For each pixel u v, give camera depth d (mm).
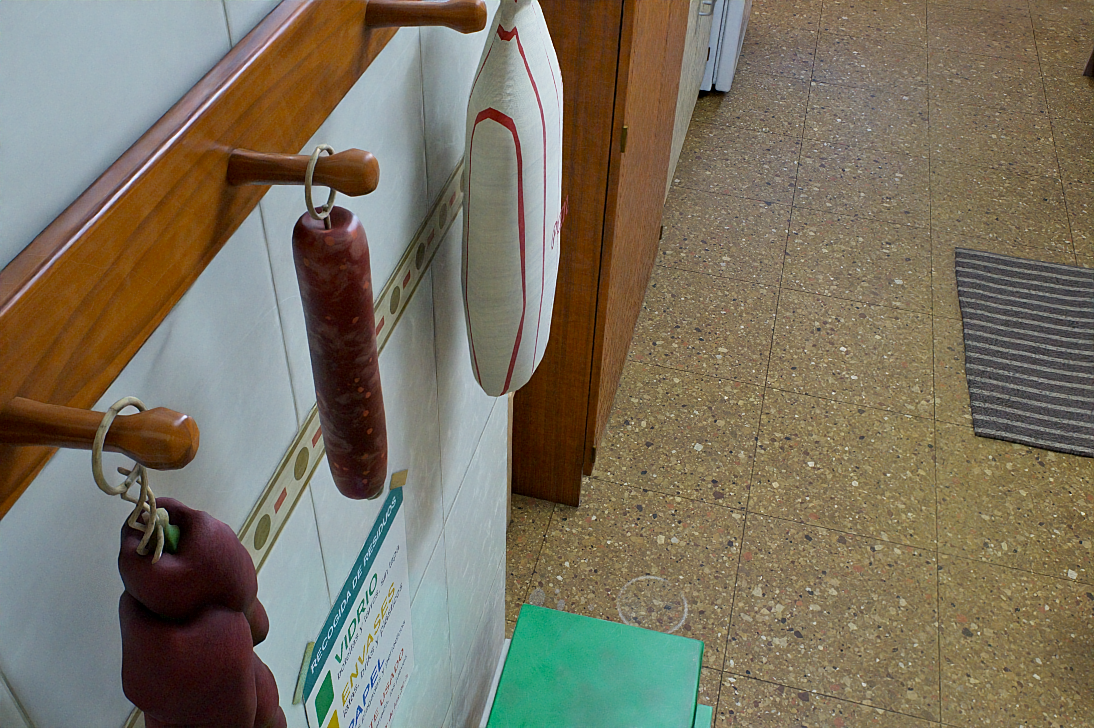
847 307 2810
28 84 368
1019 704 1976
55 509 432
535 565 2164
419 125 789
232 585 417
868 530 2263
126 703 522
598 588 2129
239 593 423
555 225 887
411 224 816
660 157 2329
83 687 480
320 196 634
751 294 2835
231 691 433
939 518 2295
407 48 732
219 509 583
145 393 483
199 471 550
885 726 1933
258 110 502
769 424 2483
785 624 2084
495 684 1438
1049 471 2408
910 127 3511
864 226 3085
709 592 2132
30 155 376
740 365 2628
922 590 2155
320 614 785
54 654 452
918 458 2422
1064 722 1952
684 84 2808
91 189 407
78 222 391
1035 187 3273
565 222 1792
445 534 1140
